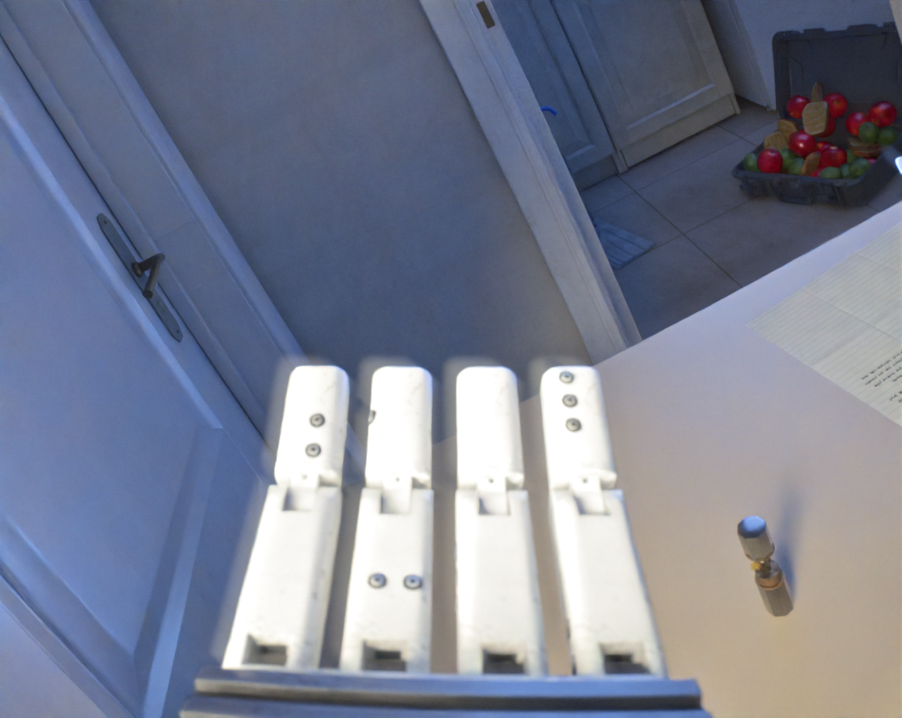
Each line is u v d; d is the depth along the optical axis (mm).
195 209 1289
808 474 595
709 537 594
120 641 777
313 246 1413
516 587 139
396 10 1284
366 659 130
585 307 1453
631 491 679
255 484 1286
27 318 911
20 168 1056
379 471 169
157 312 1247
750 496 607
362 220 1400
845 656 459
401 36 1298
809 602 503
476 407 178
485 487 165
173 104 1324
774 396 687
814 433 627
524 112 1345
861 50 2336
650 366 815
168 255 1304
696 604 548
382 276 1436
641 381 802
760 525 485
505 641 128
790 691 458
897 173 2216
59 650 527
